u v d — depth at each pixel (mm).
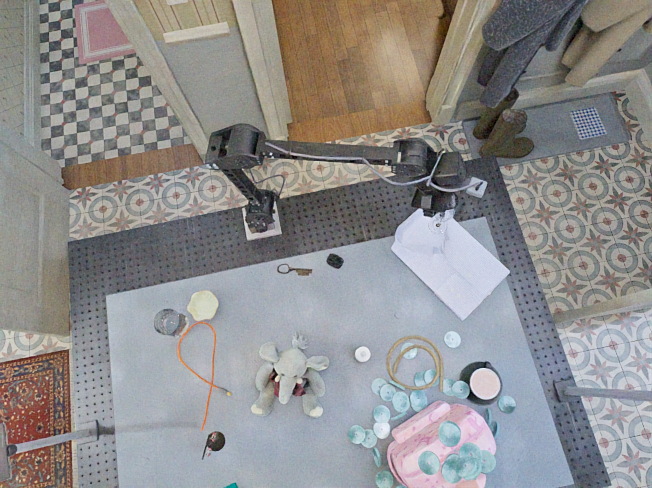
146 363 1475
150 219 2428
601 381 2127
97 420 1427
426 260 1530
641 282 2255
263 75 1875
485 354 1452
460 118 2527
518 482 1344
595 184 2411
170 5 1475
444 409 1275
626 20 1724
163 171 2508
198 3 1489
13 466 2089
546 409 1400
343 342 1476
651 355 2154
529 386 1420
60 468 2080
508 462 1360
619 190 2398
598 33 1915
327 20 2770
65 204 2417
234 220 1610
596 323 2204
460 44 1964
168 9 1489
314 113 2586
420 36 2716
